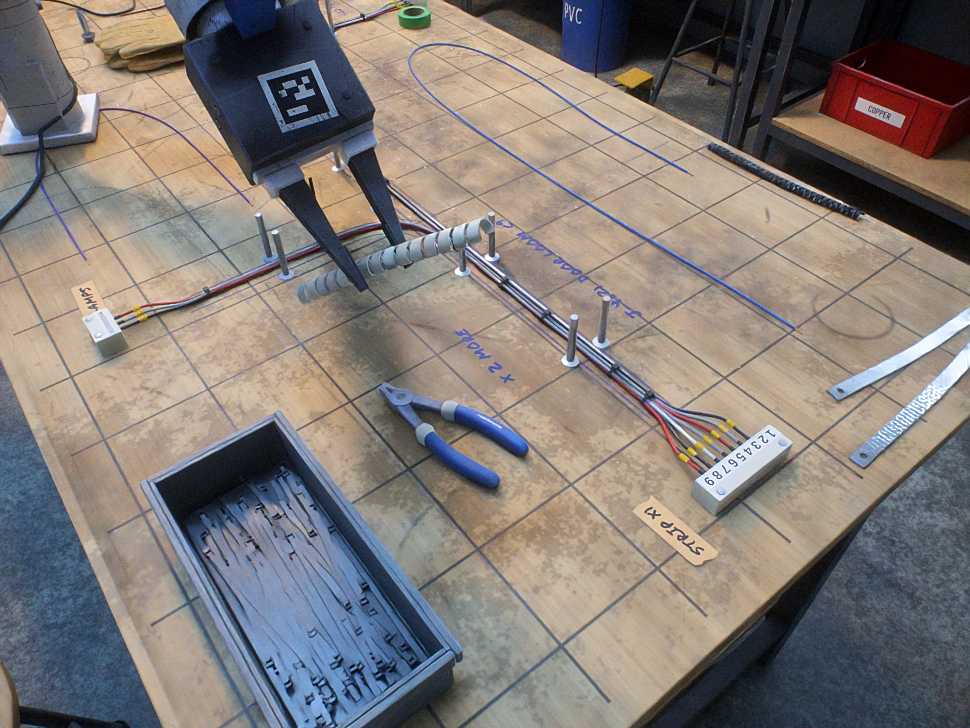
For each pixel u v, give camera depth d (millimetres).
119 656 1427
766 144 2514
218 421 686
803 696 1357
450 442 665
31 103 1001
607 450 657
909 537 1580
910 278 813
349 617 535
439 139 1037
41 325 782
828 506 613
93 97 1105
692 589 564
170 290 818
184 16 467
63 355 750
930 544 1568
